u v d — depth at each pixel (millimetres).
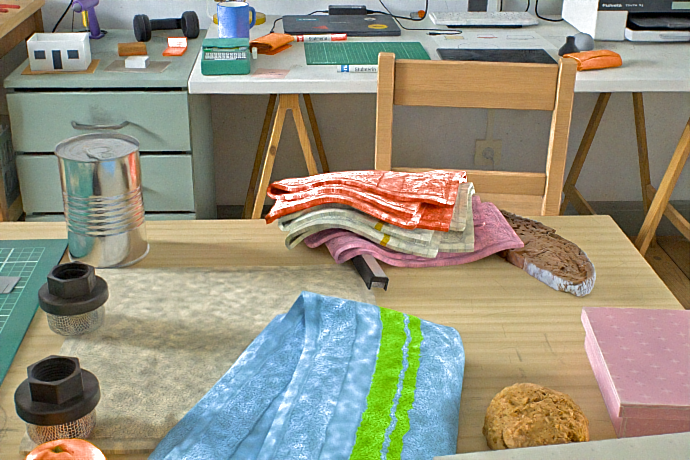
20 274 812
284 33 2334
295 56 2150
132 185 810
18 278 802
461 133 2815
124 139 839
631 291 801
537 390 598
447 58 2111
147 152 2578
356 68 2014
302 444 549
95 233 809
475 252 852
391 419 568
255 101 2736
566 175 2896
